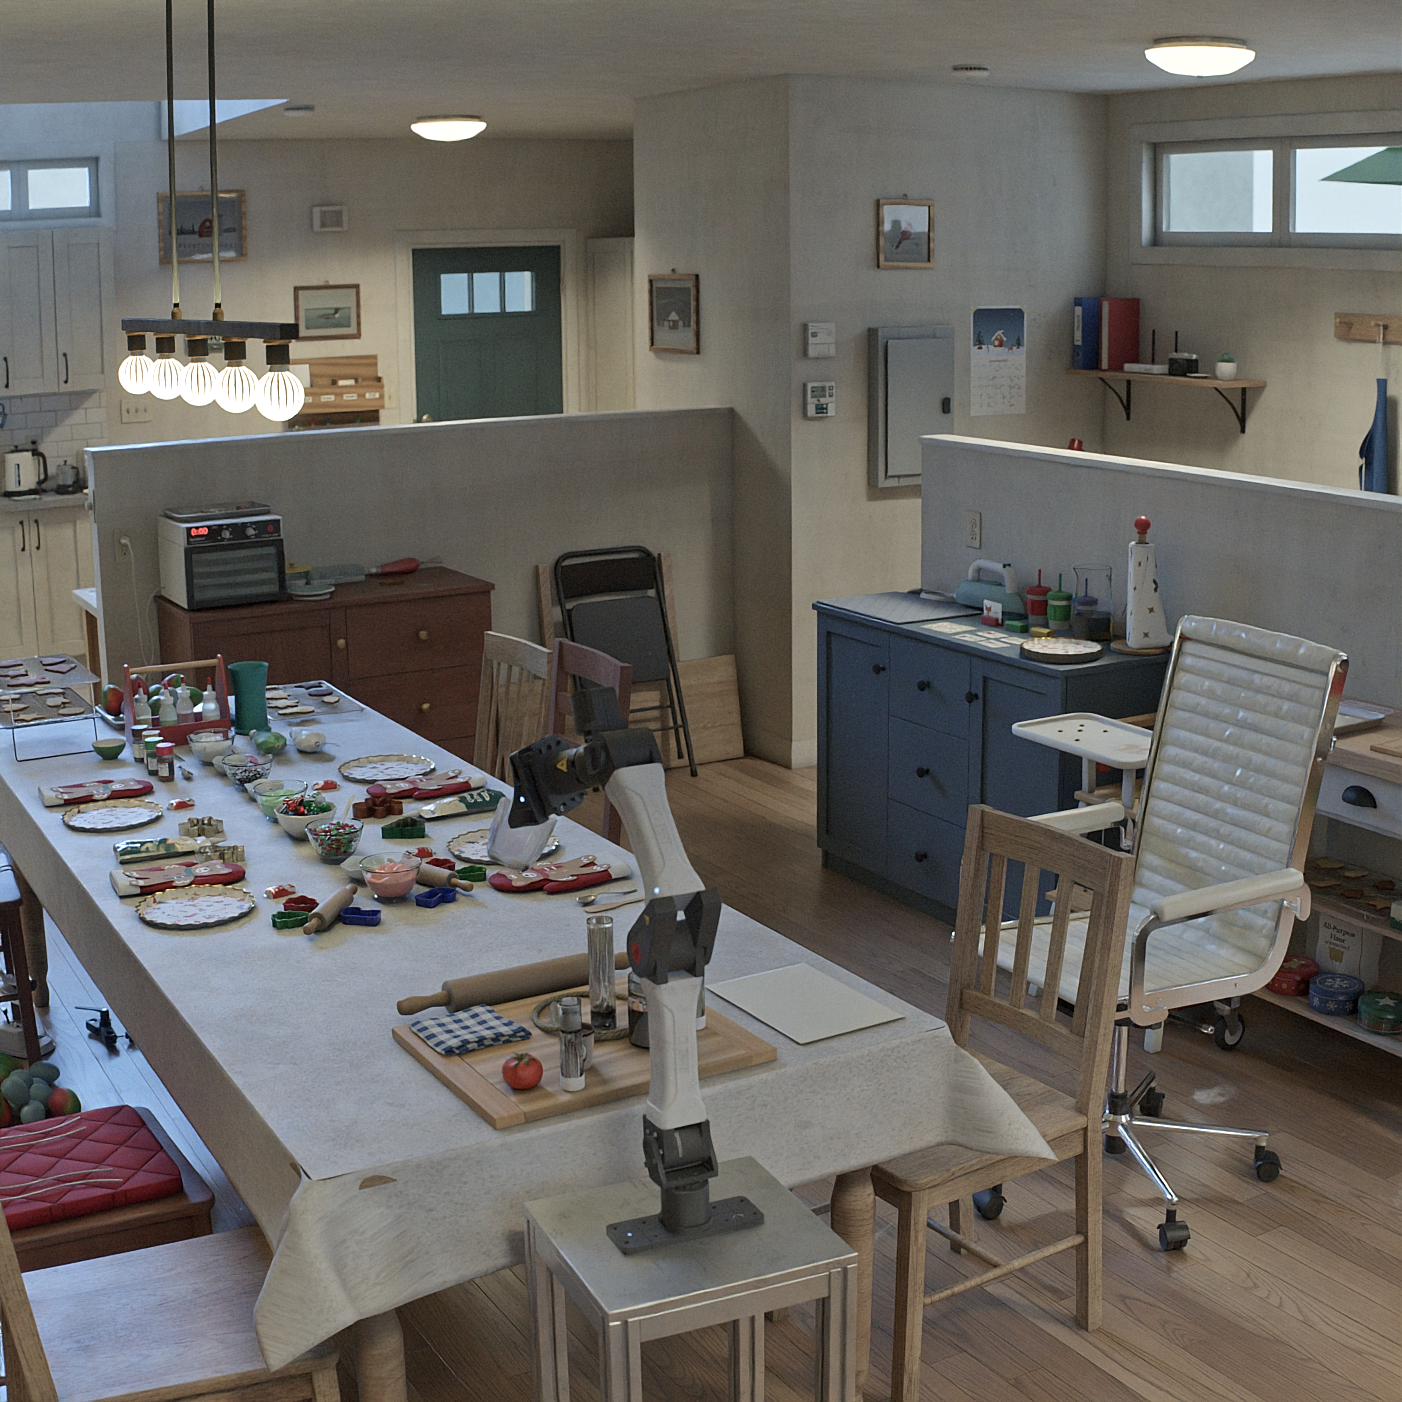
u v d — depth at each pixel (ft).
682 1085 7.815
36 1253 9.412
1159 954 12.806
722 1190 8.312
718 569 24.783
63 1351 8.303
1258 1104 14.262
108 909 11.420
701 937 7.696
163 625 20.895
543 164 33.505
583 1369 10.898
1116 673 16.721
